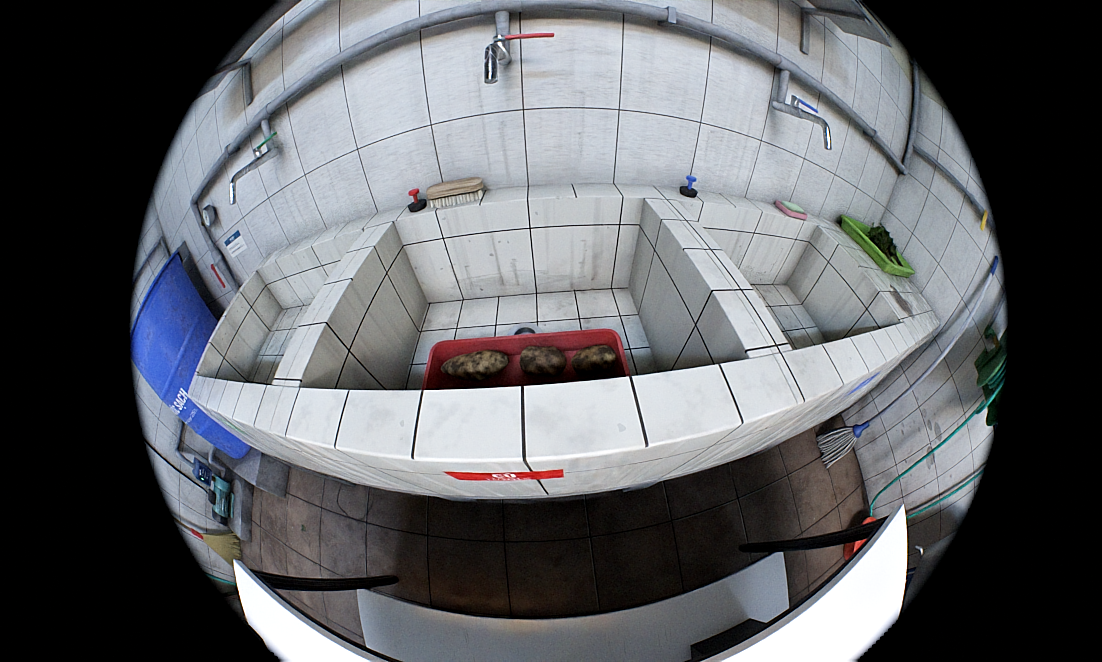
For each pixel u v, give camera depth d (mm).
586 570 667
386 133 398
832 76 236
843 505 624
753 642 105
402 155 449
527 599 587
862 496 607
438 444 200
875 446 647
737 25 233
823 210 611
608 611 555
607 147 509
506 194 530
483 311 662
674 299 448
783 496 753
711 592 430
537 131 469
